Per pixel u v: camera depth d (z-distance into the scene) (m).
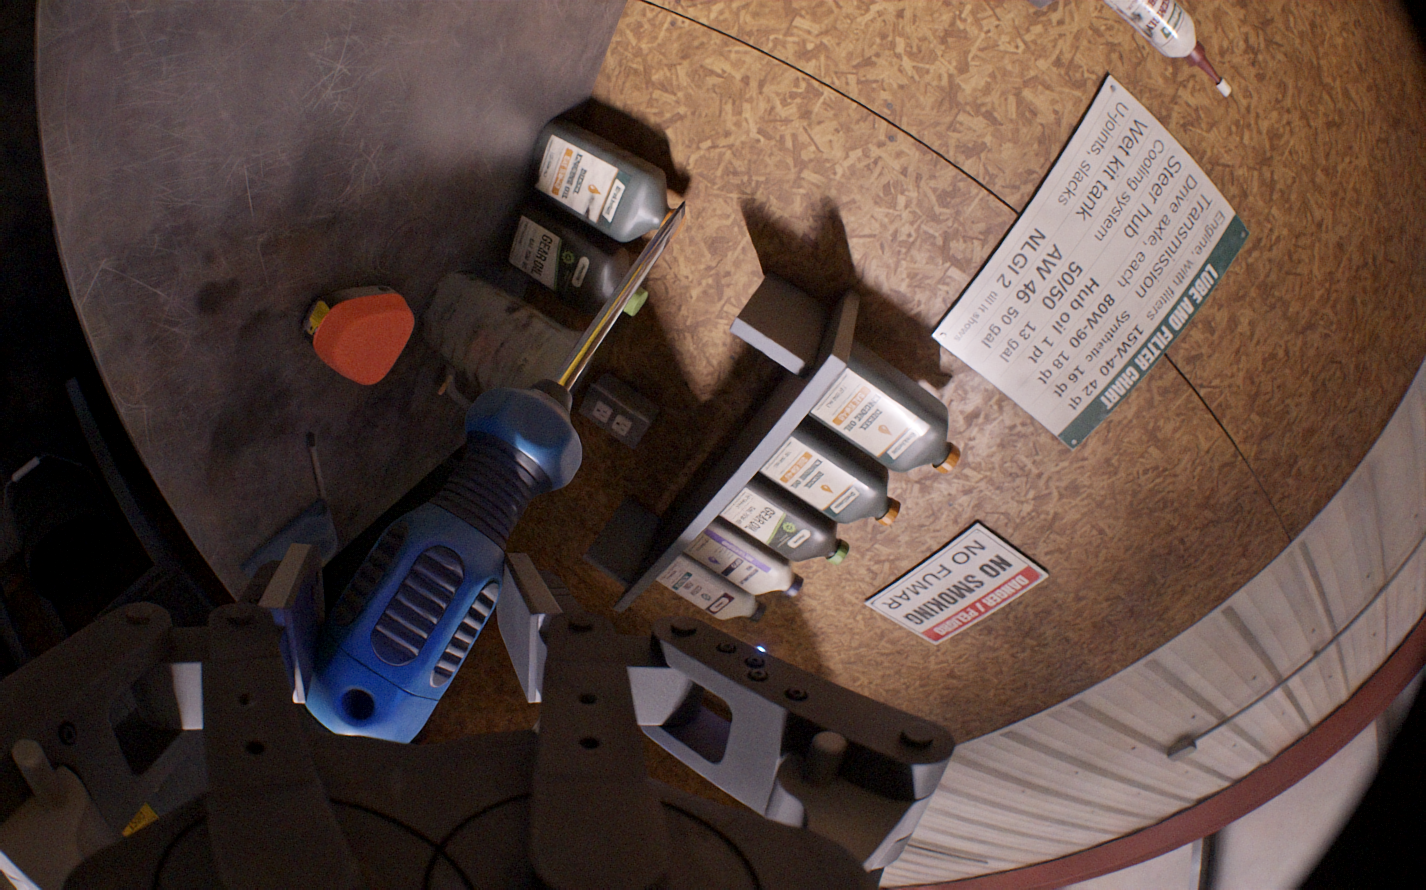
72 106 0.134
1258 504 0.411
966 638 0.819
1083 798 0.926
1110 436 0.542
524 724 1.108
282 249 0.365
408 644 0.089
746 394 0.793
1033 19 0.383
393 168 0.435
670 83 0.618
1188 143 0.338
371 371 0.499
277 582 0.078
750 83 0.576
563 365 0.148
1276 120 0.233
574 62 0.579
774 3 0.513
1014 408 0.604
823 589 0.918
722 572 0.810
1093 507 0.593
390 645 0.087
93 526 0.752
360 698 0.095
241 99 0.249
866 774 0.051
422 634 0.091
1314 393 0.301
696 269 0.732
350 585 0.098
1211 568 0.494
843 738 0.055
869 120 0.536
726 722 0.084
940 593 0.788
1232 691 0.514
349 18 0.284
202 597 0.650
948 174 0.522
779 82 0.561
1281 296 0.314
